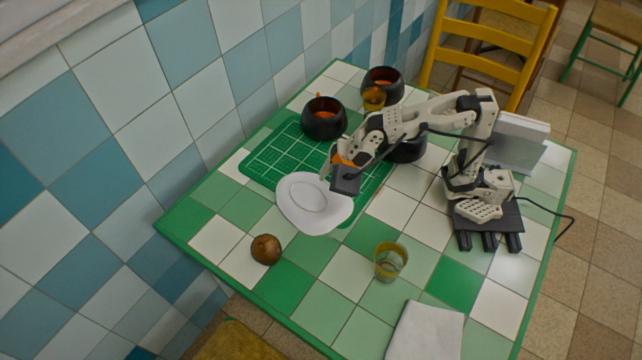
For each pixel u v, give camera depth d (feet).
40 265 1.980
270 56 3.020
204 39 2.342
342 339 1.816
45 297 2.095
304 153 2.621
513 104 4.015
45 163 1.770
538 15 3.330
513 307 1.875
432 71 7.217
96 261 2.363
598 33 8.249
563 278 4.406
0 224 1.667
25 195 1.738
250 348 2.682
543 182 2.392
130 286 2.774
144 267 2.828
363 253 2.113
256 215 2.305
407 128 1.662
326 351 1.783
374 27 4.509
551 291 4.310
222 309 4.346
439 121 1.603
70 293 2.266
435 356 1.727
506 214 2.144
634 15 5.996
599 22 5.709
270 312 1.916
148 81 2.121
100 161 2.072
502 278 1.982
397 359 1.701
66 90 1.707
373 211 2.294
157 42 2.048
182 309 3.597
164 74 2.199
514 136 2.288
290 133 2.756
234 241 2.192
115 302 2.694
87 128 1.906
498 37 3.717
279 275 2.045
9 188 1.644
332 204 2.258
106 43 1.781
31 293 1.990
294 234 2.209
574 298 4.231
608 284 4.306
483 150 1.680
